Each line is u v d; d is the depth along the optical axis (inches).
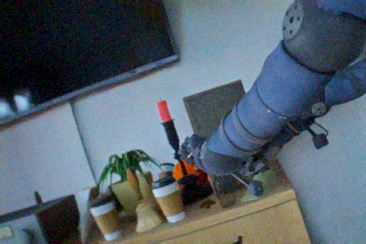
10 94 43.21
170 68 47.81
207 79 48.23
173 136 38.28
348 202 49.61
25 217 30.79
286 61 14.57
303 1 13.55
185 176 38.25
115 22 44.83
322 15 12.99
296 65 14.37
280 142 29.57
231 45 48.60
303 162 49.15
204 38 48.29
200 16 48.29
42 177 45.75
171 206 30.79
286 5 49.37
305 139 49.24
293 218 30.35
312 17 13.08
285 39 14.28
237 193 35.12
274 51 15.45
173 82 47.81
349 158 49.74
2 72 43.13
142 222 31.23
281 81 15.14
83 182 46.35
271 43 49.08
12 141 45.39
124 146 47.02
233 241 29.85
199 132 35.20
